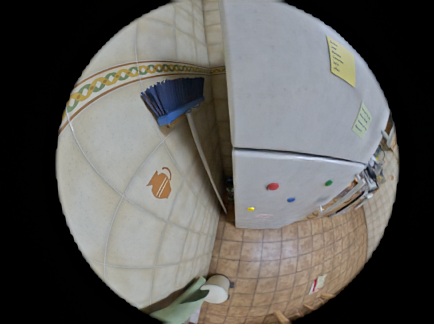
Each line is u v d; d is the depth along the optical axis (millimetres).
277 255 726
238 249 862
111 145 101
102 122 67
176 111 221
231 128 164
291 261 612
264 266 657
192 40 201
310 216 749
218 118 784
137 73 98
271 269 607
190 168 455
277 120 134
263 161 203
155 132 227
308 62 51
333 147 132
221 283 430
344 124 88
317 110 99
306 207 382
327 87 64
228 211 1224
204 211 650
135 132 160
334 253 379
